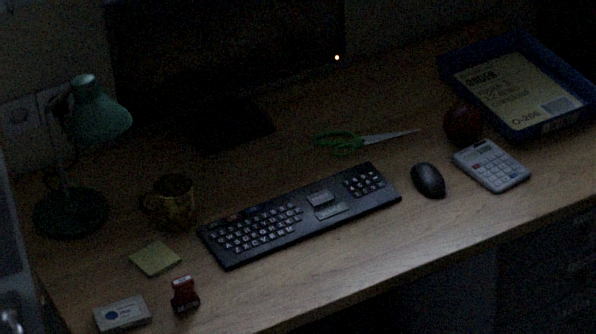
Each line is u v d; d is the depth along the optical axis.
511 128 2.935
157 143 3.041
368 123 3.062
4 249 2.135
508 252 2.839
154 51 2.743
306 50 2.931
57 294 2.679
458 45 3.286
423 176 2.857
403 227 2.786
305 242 2.765
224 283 2.683
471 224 2.783
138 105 2.800
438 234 2.764
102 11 2.839
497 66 3.198
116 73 2.731
